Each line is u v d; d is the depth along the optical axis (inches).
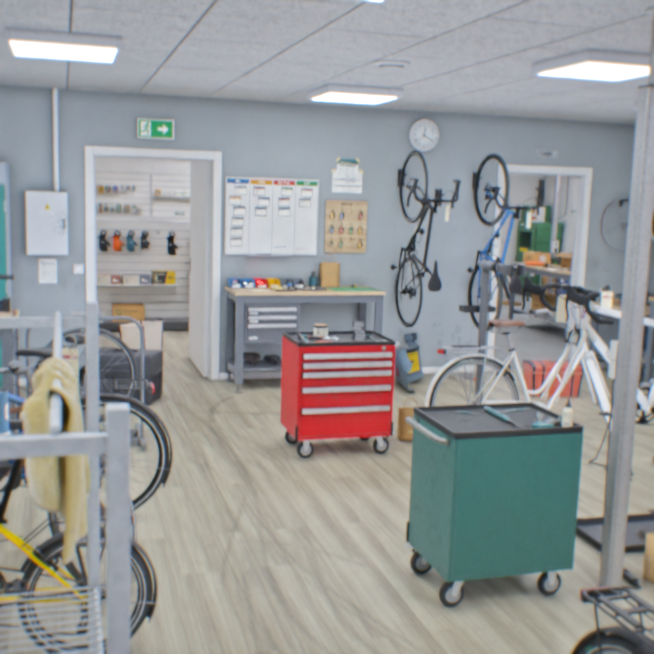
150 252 439.74
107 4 156.25
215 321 323.32
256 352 330.09
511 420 156.06
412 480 163.31
